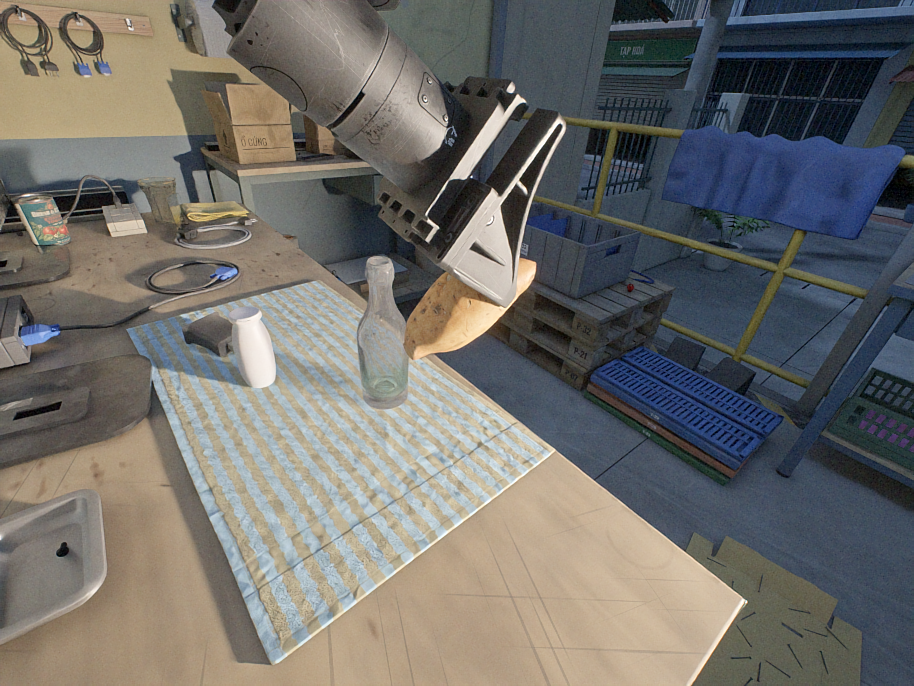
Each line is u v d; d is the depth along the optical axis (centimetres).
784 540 128.8
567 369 188.9
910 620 110.4
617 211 459.2
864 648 104.2
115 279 80.4
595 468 149.7
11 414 46.3
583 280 174.7
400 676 29.1
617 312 170.9
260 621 31.2
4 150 152.7
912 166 137.1
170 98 174.5
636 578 35.7
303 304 74.4
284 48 16.8
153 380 54.5
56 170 163.3
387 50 18.6
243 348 50.1
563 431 165.0
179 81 173.9
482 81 23.9
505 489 42.9
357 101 19.2
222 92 166.0
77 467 42.8
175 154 183.9
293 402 52.2
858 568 122.1
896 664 101.6
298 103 19.3
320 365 59.1
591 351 174.8
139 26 158.5
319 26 16.7
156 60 166.8
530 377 194.6
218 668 29.0
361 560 35.5
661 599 34.3
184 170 188.4
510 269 27.7
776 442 165.4
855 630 107.3
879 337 119.1
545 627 32.1
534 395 183.4
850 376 126.8
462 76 251.8
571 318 191.8
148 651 29.6
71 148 163.2
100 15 151.3
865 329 156.0
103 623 31.0
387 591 33.9
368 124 19.8
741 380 184.0
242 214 119.6
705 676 96.8
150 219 112.6
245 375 52.4
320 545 36.5
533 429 165.2
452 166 21.9
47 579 33.1
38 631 30.3
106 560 34.9
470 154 21.5
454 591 34.1
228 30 18.0
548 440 160.4
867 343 121.5
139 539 36.6
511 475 44.0
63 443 43.9
